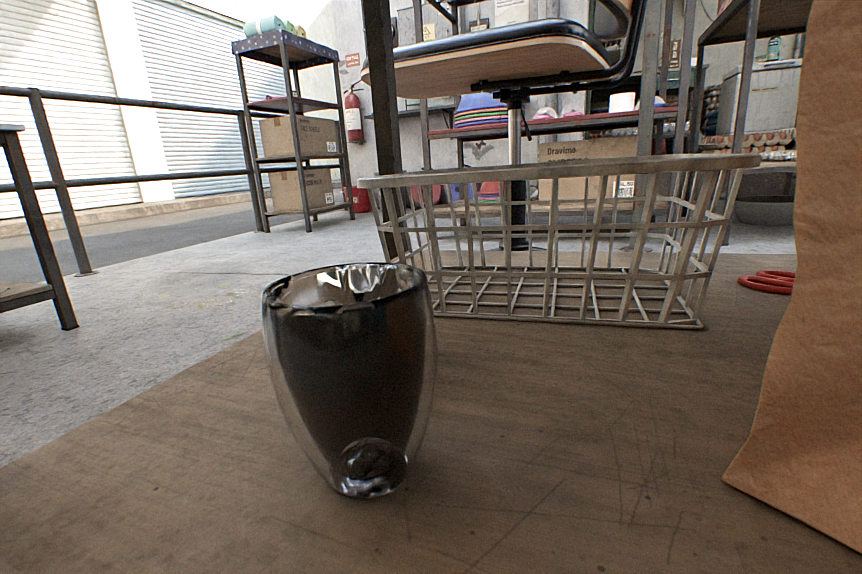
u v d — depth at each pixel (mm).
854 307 129
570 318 350
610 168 289
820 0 117
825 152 124
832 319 134
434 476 191
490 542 155
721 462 184
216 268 1859
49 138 1768
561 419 225
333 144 3028
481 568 145
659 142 2011
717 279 435
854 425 140
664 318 324
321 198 2939
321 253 2018
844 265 129
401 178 342
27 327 1228
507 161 3383
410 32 3236
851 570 131
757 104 2819
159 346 1010
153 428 244
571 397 245
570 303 399
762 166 1460
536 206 1872
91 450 227
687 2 1402
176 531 170
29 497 193
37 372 909
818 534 145
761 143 1822
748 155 263
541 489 178
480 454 203
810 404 146
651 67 1408
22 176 1055
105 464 214
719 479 175
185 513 179
